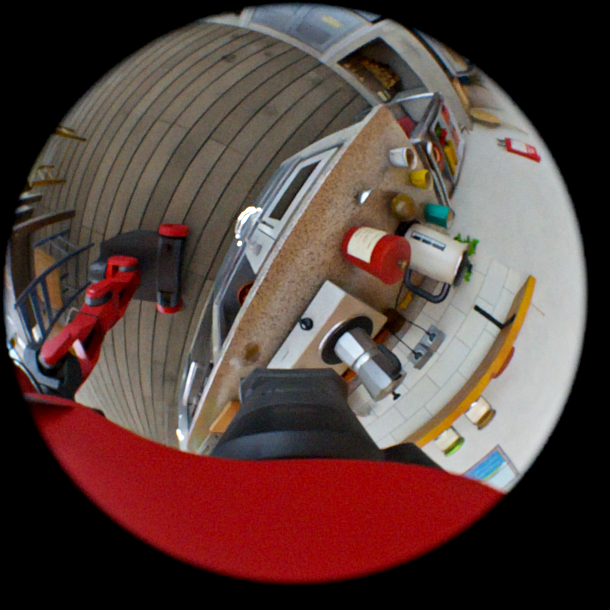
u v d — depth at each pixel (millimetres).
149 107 310
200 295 1186
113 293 447
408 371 582
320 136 910
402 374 284
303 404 69
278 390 87
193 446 683
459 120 335
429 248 350
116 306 472
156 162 605
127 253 675
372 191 323
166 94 304
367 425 607
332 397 85
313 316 403
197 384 698
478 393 217
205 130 632
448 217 408
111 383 1076
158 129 470
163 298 862
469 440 220
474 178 428
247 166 882
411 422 463
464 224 510
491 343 321
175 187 760
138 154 501
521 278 239
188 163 717
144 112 314
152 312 1062
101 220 564
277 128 793
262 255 476
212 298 976
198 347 912
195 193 842
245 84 494
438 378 463
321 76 556
